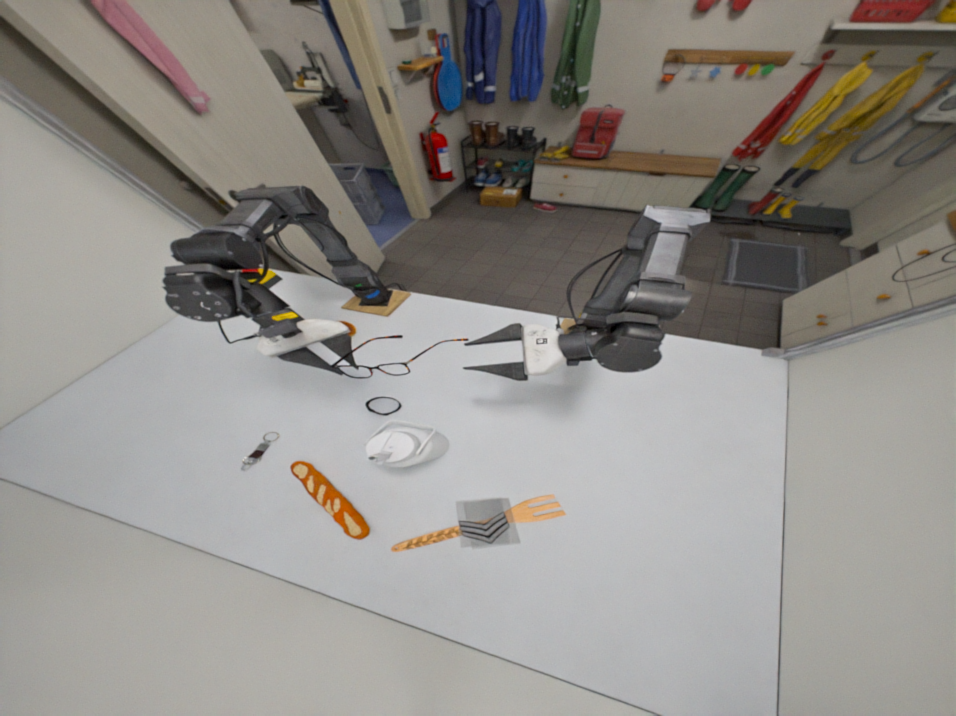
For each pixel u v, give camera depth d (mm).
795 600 464
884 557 399
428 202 2535
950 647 316
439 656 427
